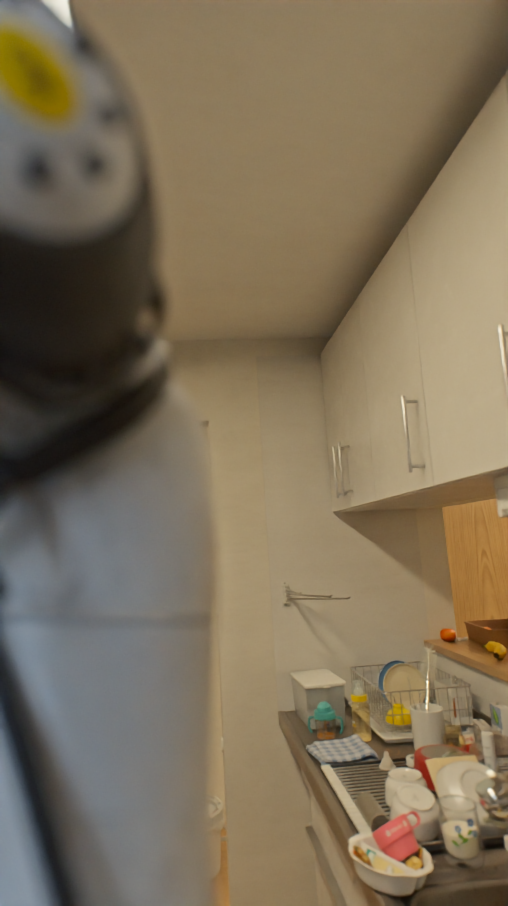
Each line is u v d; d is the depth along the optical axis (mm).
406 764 1678
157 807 183
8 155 132
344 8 1008
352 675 2346
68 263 147
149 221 170
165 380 208
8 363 159
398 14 1026
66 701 177
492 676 1915
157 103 1187
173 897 179
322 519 2437
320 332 2508
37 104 135
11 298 143
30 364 162
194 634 209
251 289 2049
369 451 1902
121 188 157
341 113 1243
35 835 146
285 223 1645
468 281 1211
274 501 2428
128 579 193
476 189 1169
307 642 2349
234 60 1096
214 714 3373
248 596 2356
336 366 2270
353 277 2005
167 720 192
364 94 1196
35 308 148
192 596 210
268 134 1291
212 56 1085
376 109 1239
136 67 1099
